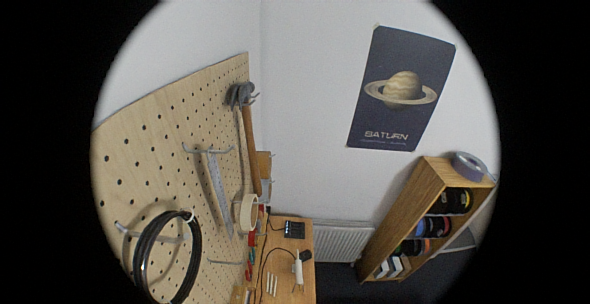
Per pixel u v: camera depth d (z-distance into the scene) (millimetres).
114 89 132
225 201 305
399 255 1296
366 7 619
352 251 1531
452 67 721
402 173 1106
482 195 913
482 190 918
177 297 155
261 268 942
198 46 266
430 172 920
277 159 1067
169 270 201
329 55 733
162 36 182
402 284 1622
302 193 1236
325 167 1093
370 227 1328
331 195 1240
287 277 915
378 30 665
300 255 999
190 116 238
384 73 764
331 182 1167
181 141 223
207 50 297
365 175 1123
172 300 148
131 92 154
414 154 1017
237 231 526
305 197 1260
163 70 197
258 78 745
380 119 895
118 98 139
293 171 1120
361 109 868
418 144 976
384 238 1319
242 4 433
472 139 938
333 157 1047
